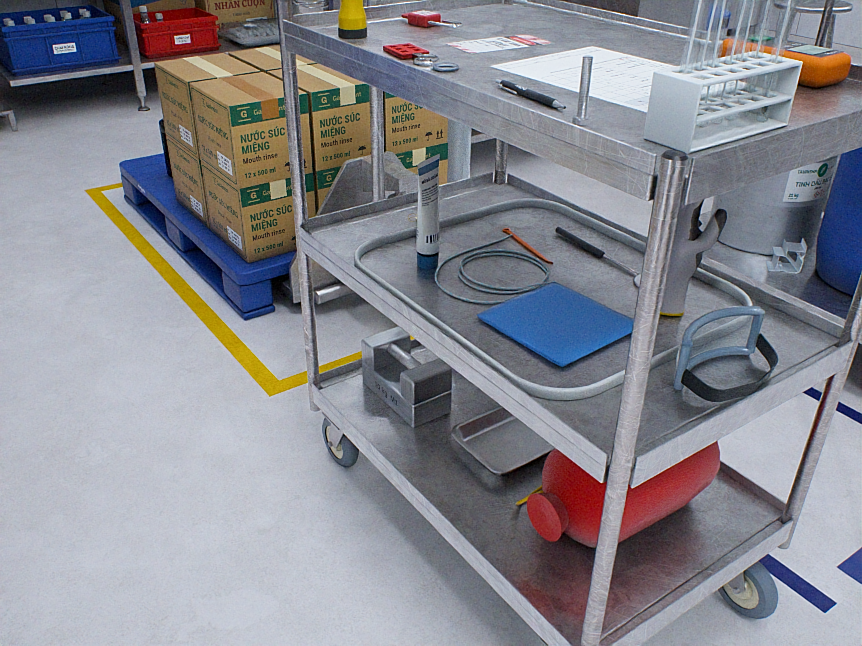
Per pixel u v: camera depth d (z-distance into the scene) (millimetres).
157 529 1616
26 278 2521
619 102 966
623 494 949
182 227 2542
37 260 2628
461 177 2704
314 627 1419
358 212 1562
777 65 840
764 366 1130
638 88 1020
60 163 3401
